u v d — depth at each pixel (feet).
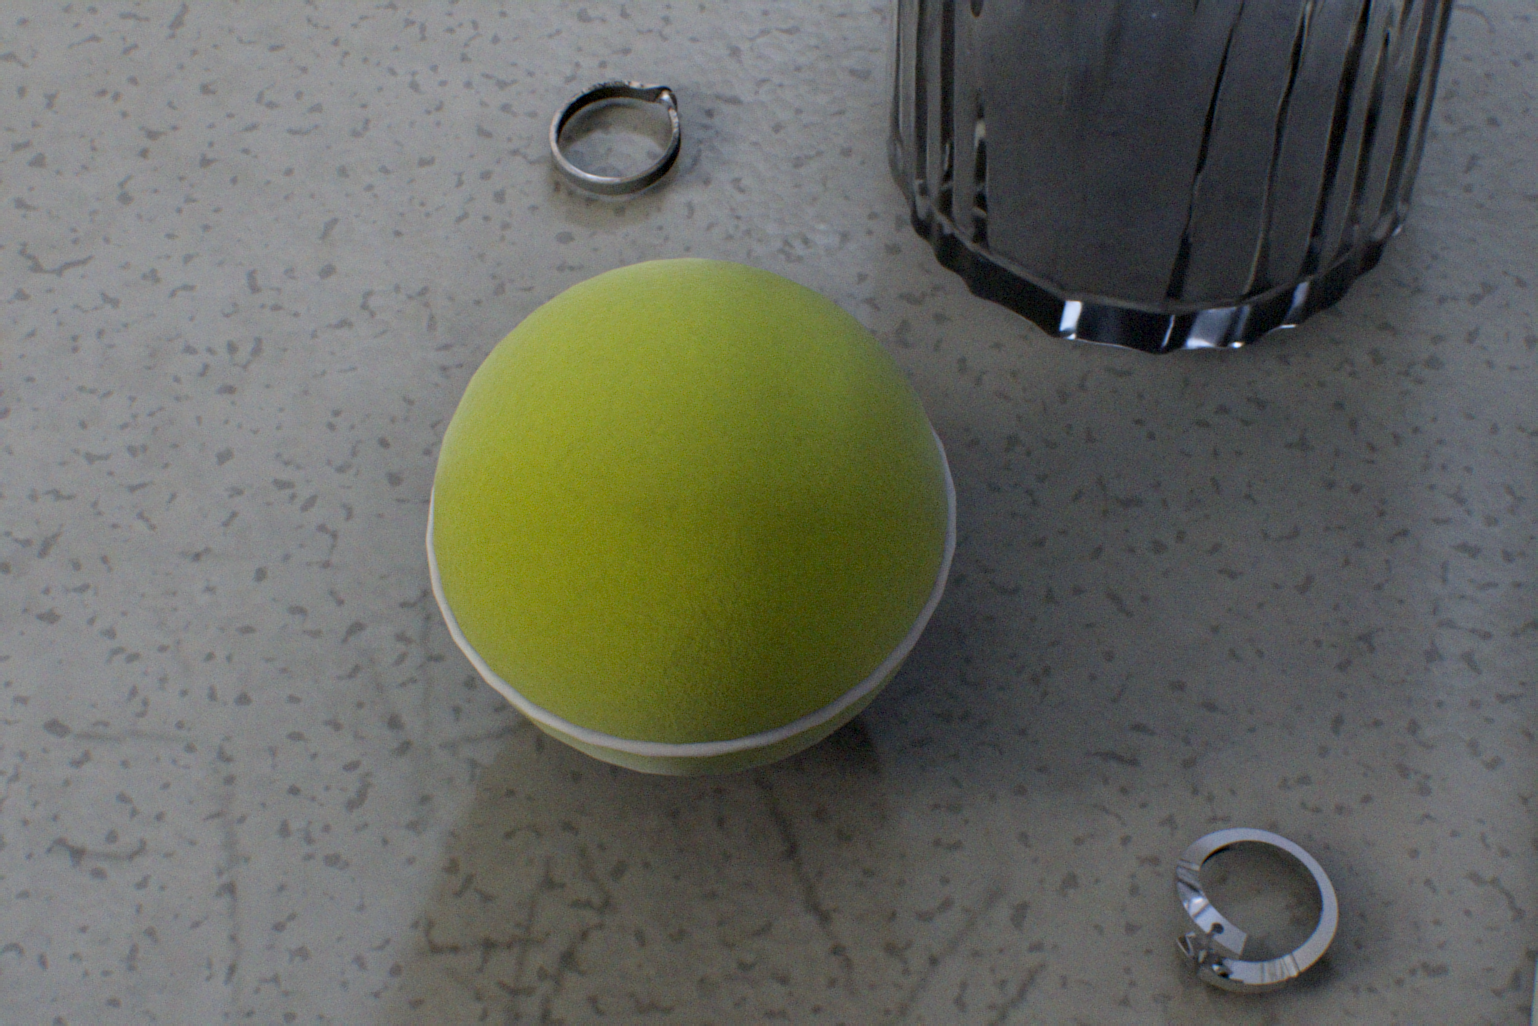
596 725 1.073
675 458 1.028
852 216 1.351
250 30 1.430
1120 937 1.147
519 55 1.414
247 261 1.351
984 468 1.271
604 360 1.051
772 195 1.360
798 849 1.173
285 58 1.419
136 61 1.422
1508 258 1.322
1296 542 1.244
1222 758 1.188
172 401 1.308
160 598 1.251
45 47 1.429
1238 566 1.238
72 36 1.432
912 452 1.082
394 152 1.383
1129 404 1.286
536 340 1.079
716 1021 1.134
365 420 1.298
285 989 1.149
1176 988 1.134
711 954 1.150
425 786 1.196
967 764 1.191
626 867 1.172
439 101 1.400
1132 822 1.174
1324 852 1.163
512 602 1.056
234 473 1.285
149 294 1.342
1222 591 1.232
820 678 1.064
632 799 1.189
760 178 1.365
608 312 1.070
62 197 1.376
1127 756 1.190
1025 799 1.182
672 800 1.188
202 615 1.246
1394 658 1.211
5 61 1.425
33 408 1.309
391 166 1.379
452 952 1.155
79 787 1.202
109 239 1.361
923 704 1.208
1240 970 1.124
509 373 1.075
